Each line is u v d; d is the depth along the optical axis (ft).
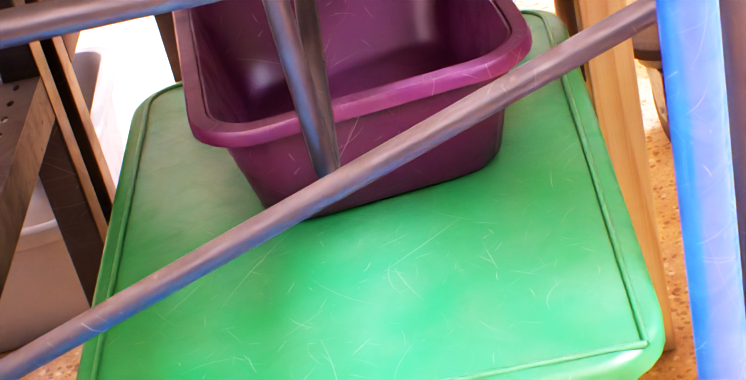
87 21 2.184
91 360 3.143
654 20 2.224
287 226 2.384
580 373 2.776
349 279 3.186
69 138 4.114
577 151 3.415
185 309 3.226
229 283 3.273
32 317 5.148
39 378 5.070
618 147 4.115
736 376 2.194
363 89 3.854
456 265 3.143
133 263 3.428
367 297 3.117
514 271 3.080
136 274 3.386
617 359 2.784
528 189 3.327
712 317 2.125
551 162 3.400
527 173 3.384
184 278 2.422
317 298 3.153
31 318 5.150
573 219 3.191
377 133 3.266
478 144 3.354
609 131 4.089
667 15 1.849
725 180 1.993
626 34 2.232
